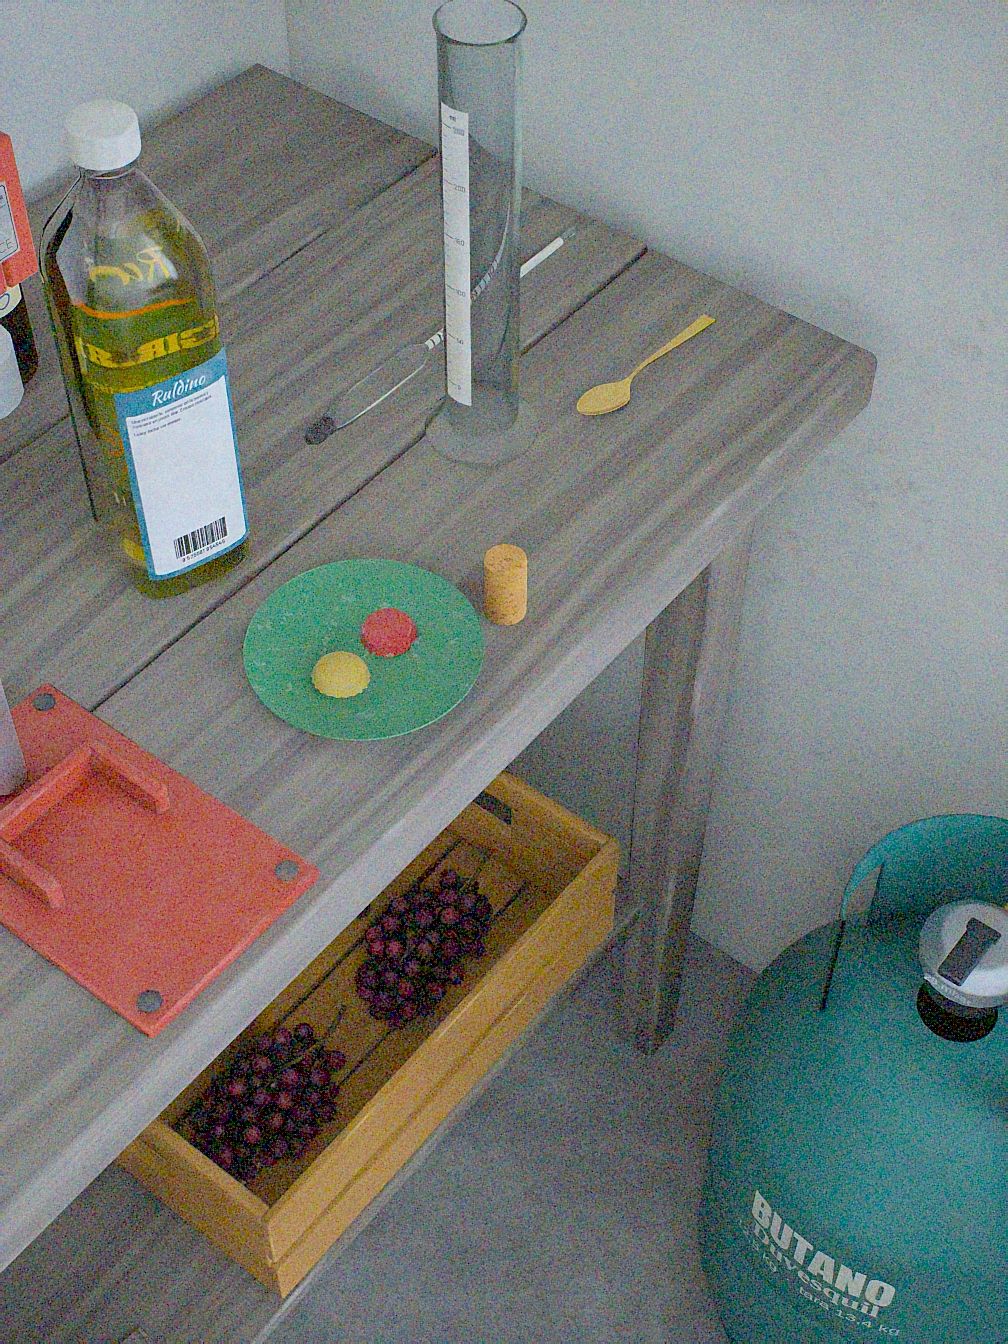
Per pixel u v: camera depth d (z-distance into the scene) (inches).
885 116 47.08
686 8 48.94
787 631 61.50
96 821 38.88
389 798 39.70
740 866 71.58
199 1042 36.64
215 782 39.94
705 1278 62.95
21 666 41.98
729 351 49.04
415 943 62.67
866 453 54.46
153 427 39.33
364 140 55.00
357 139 55.03
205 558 42.78
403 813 39.49
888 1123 51.22
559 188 55.83
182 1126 60.33
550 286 50.72
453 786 40.46
